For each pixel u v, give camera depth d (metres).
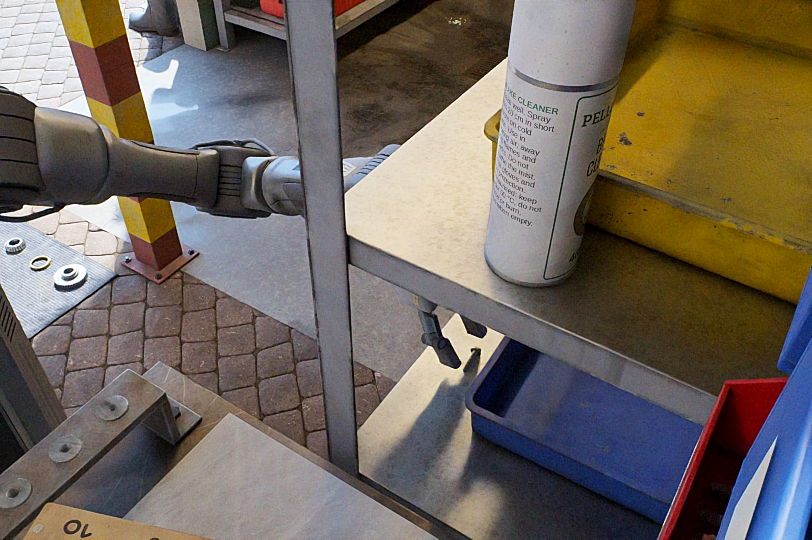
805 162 0.612
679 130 0.646
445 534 0.643
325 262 0.566
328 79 0.453
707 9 0.786
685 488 0.305
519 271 0.494
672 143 0.630
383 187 0.583
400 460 0.767
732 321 0.479
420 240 0.535
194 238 2.323
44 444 0.618
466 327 0.856
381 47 3.323
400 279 0.535
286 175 0.822
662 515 0.700
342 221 0.526
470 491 0.741
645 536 0.708
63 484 0.591
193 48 3.295
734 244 0.484
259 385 1.896
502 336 0.898
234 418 0.728
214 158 0.884
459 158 0.614
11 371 1.051
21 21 3.483
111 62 1.764
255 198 0.864
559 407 0.817
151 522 0.645
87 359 1.952
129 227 2.130
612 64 0.396
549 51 0.388
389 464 0.763
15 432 1.115
